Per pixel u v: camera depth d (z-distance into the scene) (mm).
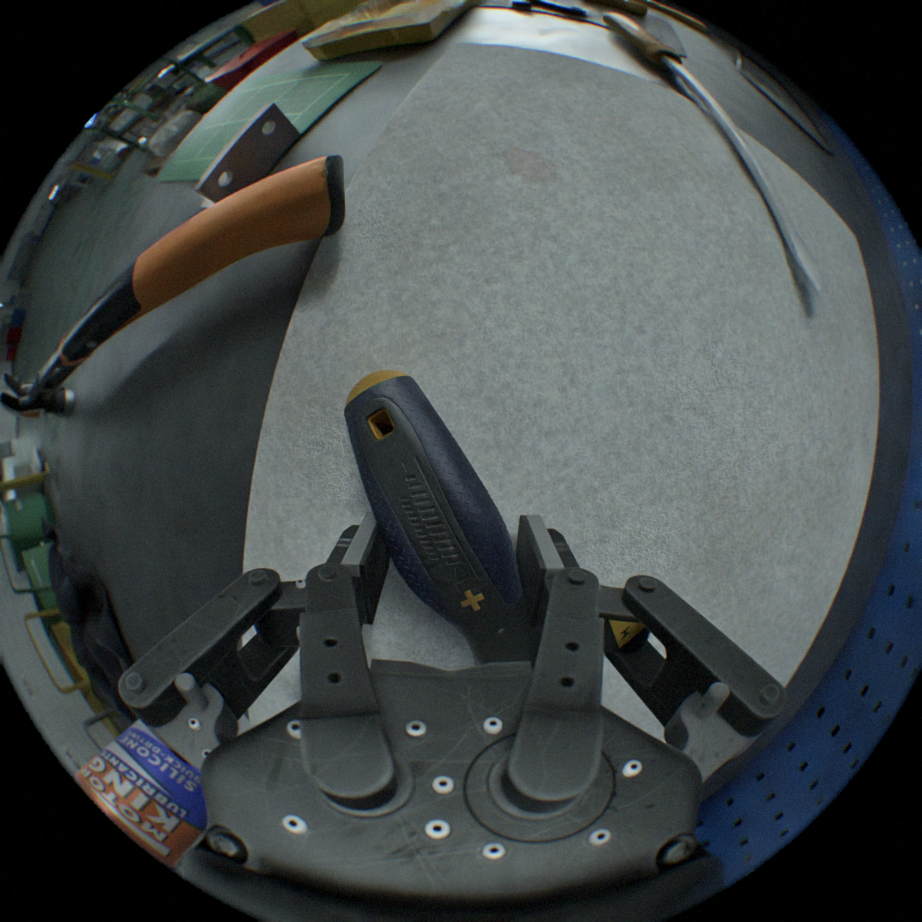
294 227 112
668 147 110
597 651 57
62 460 184
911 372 88
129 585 178
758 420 122
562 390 131
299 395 142
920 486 74
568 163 120
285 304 143
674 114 104
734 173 106
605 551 135
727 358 122
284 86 124
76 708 553
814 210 95
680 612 71
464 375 135
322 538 147
